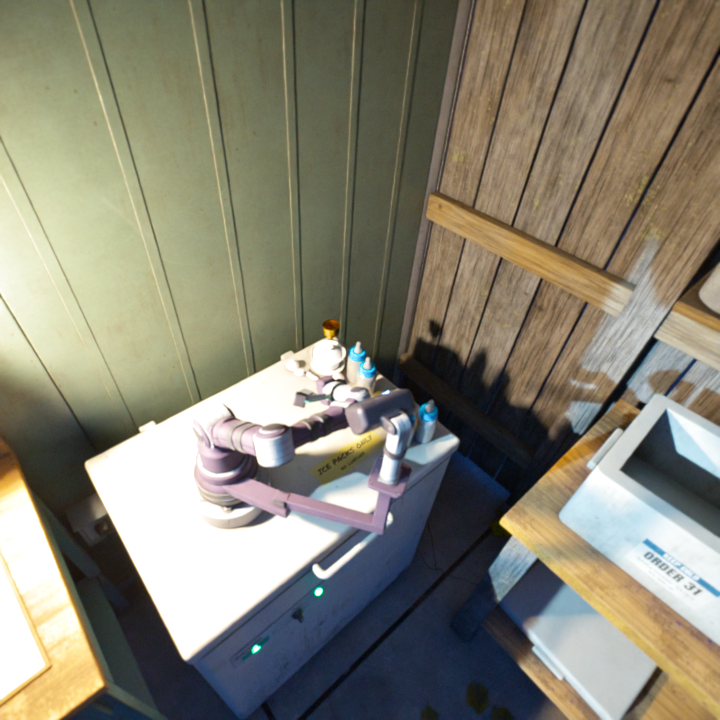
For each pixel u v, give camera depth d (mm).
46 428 1058
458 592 1688
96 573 1363
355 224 1353
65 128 756
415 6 1061
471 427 1925
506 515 988
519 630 1406
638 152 1032
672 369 1184
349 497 1025
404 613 1633
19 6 641
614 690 1258
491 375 1699
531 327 1467
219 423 771
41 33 672
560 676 1292
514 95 1186
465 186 1424
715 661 806
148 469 1053
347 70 1041
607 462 858
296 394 816
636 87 982
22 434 1027
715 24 849
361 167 1239
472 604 1395
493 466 1928
